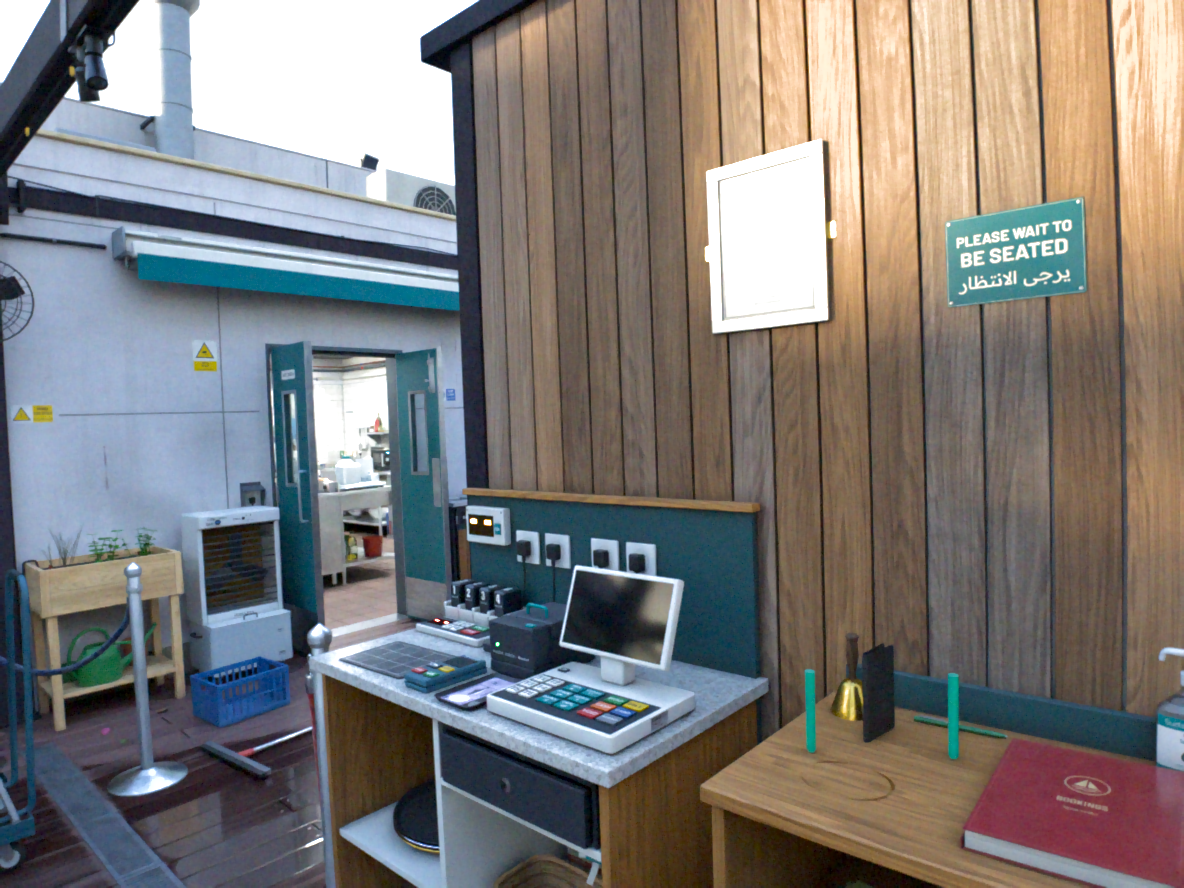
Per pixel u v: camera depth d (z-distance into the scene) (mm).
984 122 1229
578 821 1221
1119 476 1127
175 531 4568
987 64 1220
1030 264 1193
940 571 1314
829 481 1446
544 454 1970
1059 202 1161
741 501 1580
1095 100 1121
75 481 4166
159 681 4411
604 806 1197
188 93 6839
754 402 1548
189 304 4636
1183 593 1078
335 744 1809
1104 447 1139
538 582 1971
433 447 5503
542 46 1904
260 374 4976
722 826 1041
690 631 1652
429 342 6007
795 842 1205
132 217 4366
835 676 1455
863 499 1402
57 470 4100
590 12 1791
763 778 1057
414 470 5687
